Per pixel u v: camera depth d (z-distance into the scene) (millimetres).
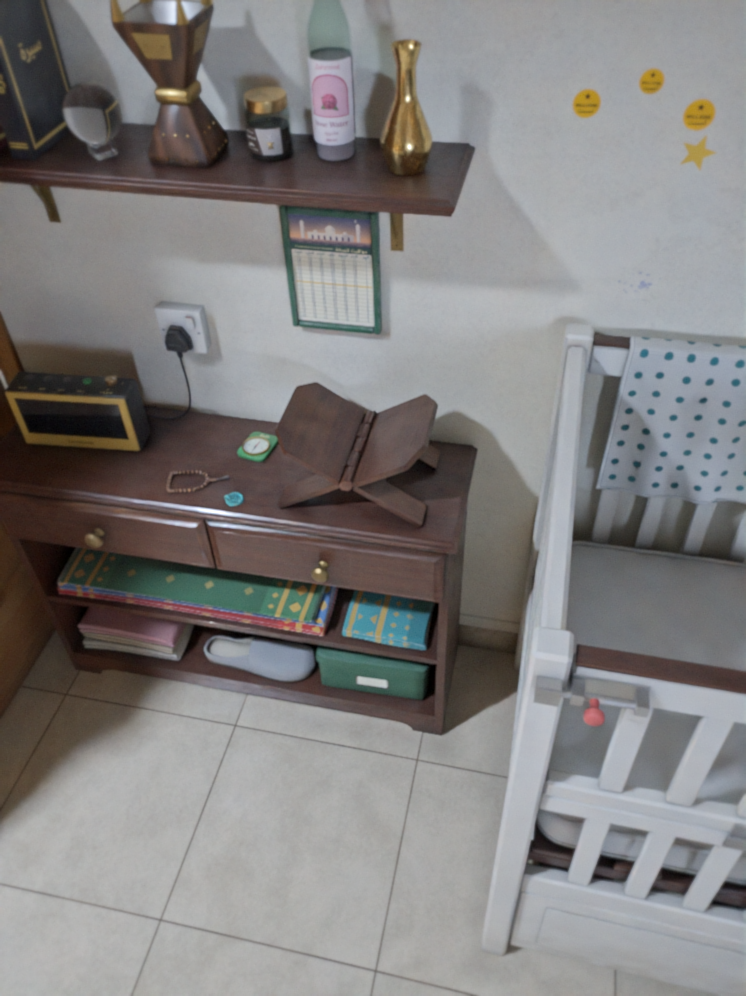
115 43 1245
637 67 1115
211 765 1857
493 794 1787
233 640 1971
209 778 1835
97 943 1605
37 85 1217
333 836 1733
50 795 1821
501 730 1895
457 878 1665
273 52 1203
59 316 1634
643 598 1544
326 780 1822
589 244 1295
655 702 930
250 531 1509
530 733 1013
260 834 1742
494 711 1930
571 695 913
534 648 911
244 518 1484
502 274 1361
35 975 1570
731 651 1449
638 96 1138
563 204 1260
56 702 1988
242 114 1275
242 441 1630
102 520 1577
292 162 1200
